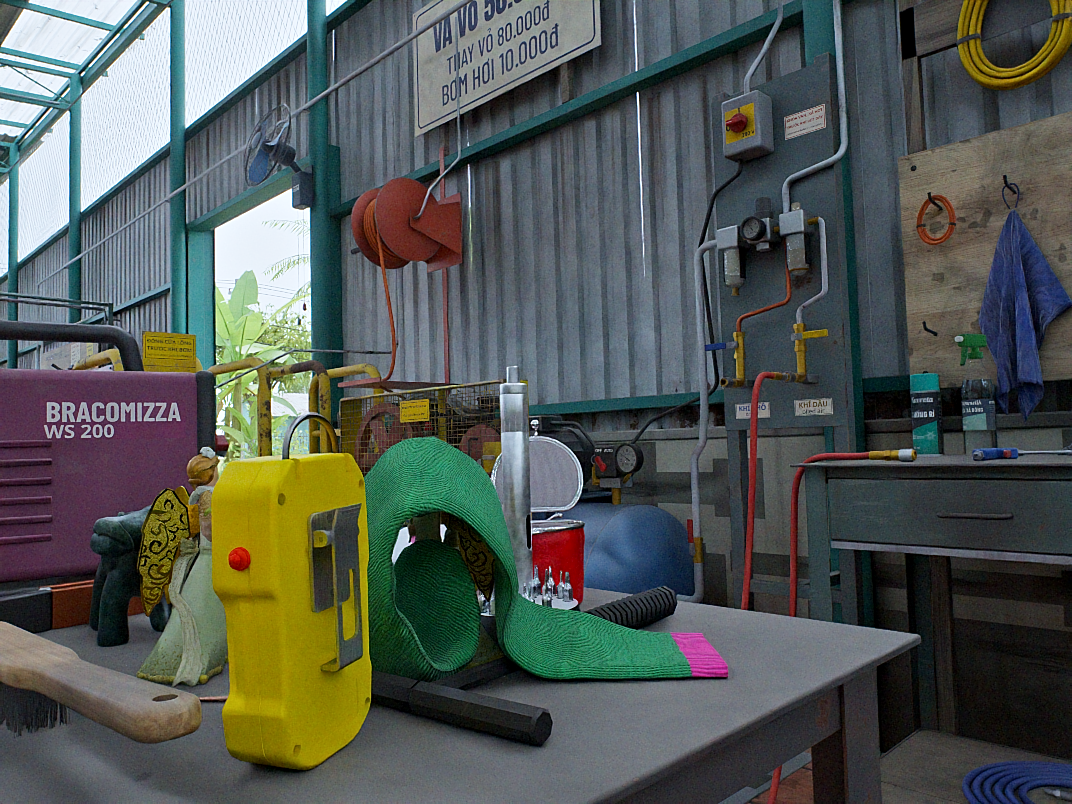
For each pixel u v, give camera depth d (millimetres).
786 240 1983
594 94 3074
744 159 2107
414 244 3393
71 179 7934
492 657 462
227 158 5129
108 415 792
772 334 2064
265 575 301
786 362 2034
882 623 2256
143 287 6881
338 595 320
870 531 1570
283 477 307
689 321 2859
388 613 386
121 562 534
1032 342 1809
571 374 3241
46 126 9170
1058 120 1847
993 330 1910
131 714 276
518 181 3519
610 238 3104
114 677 320
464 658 411
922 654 2015
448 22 3721
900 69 2314
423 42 3860
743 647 484
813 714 445
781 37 2592
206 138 5949
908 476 1522
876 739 493
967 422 1827
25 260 9744
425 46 3848
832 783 513
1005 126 2116
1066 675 1935
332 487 336
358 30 4477
